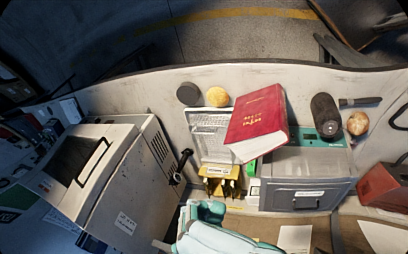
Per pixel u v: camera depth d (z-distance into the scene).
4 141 2.332
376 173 0.556
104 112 0.880
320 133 0.453
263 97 0.511
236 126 0.484
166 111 0.747
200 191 1.100
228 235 0.135
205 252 0.135
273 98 0.478
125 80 0.693
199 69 0.577
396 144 0.485
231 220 0.949
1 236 2.394
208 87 0.615
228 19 1.181
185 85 0.600
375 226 0.649
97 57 1.735
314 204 0.501
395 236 0.617
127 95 0.748
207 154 0.834
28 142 2.271
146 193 0.695
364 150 0.549
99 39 1.551
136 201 0.634
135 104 0.771
